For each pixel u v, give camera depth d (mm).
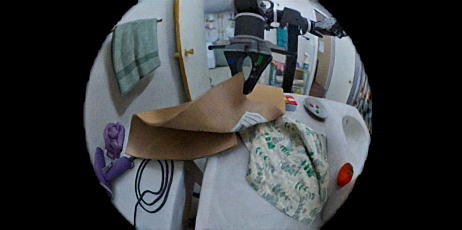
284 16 274
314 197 80
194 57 899
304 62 1107
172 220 91
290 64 462
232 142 168
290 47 406
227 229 79
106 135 147
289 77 512
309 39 871
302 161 137
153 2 173
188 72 806
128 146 172
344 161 107
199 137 223
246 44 173
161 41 510
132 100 386
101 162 81
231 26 2567
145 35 281
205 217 95
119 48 151
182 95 992
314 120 229
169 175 164
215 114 147
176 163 186
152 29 303
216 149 175
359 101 482
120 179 113
